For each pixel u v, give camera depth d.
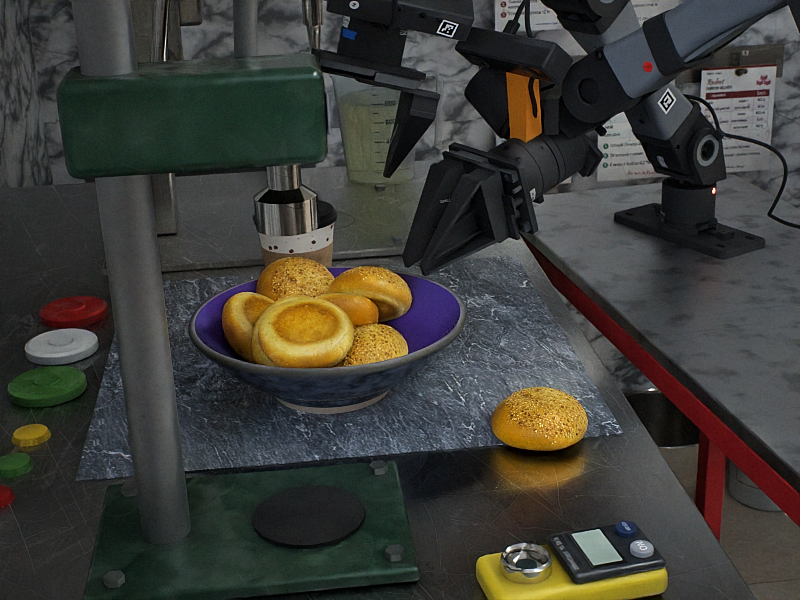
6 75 1.973
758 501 2.525
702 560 0.818
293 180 0.764
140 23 1.335
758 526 2.483
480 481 0.925
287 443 0.990
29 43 2.183
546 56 1.054
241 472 0.952
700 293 1.312
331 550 0.824
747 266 1.383
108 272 0.776
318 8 1.403
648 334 1.216
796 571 2.333
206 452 0.981
